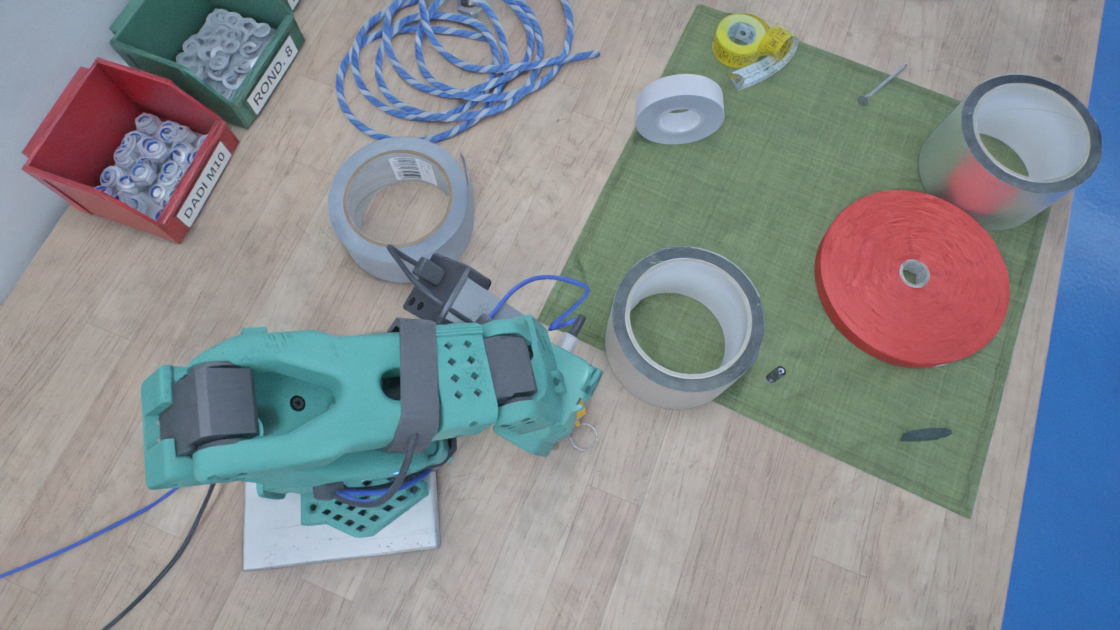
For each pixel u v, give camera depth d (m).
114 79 0.569
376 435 0.310
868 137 0.608
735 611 0.486
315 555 0.484
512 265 0.571
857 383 0.537
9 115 0.534
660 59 0.637
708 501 0.510
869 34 0.645
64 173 0.553
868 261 0.552
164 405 0.299
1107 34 1.738
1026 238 0.576
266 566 0.482
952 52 0.639
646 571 0.495
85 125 0.557
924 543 0.500
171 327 0.555
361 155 0.554
